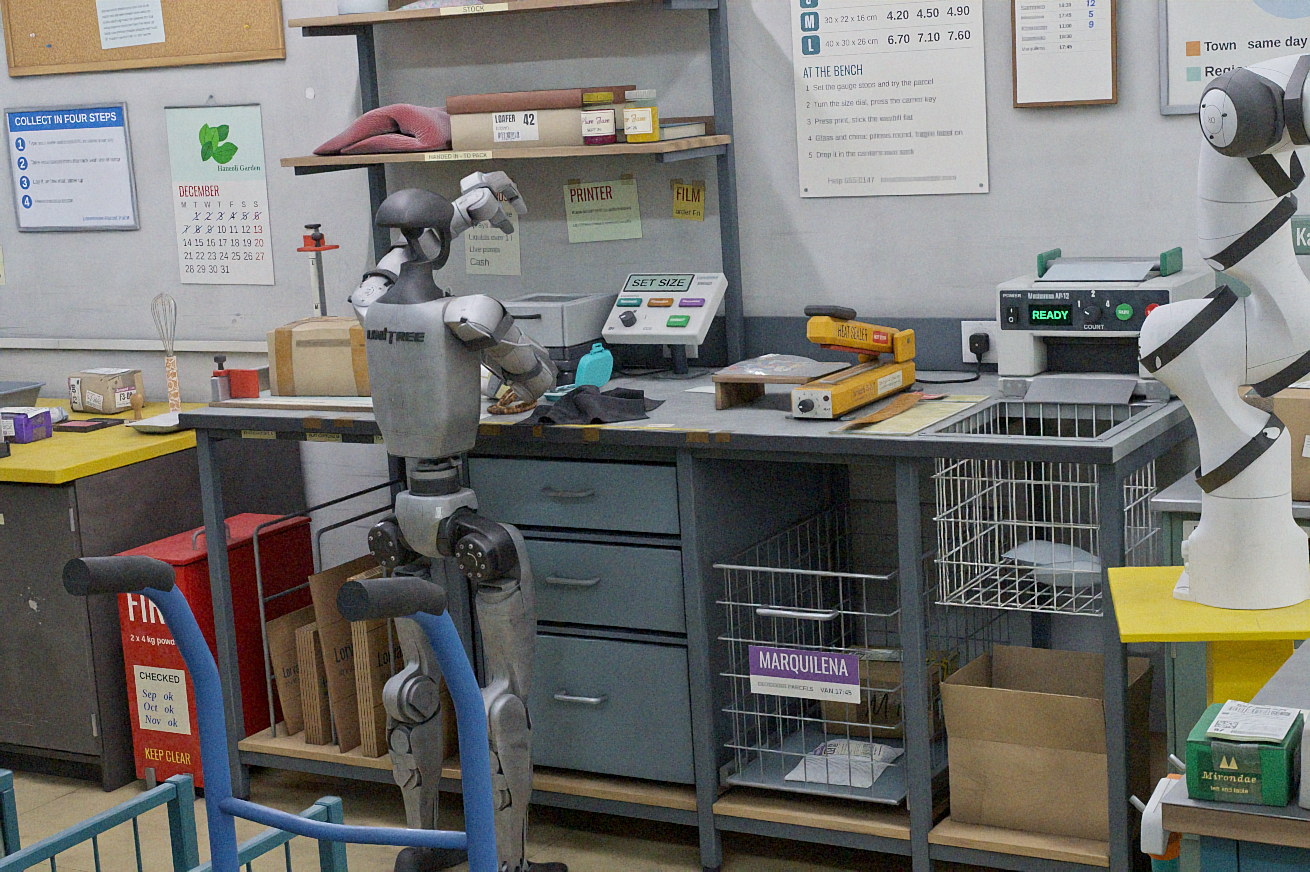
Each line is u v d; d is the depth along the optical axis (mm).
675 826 4355
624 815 4169
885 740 4221
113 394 5351
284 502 5278
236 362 5401
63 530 4687
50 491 4685
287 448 5281
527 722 4025
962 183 4363
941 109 4357
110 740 4785
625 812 4166
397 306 3881
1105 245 4245
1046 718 3749
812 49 4472
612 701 4170
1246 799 2037
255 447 5177
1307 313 2664
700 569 3991
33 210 5638
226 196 5316
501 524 3939
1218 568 2746
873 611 4645
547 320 4492
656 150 4280
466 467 4242
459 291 5027
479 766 1814
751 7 4528
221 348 5396
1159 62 4118
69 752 4832
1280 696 2357
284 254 5263
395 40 4988
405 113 4610
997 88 4296
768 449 3821
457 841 1837
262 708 4835
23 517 4740
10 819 2507
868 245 4495
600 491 4095
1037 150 4278
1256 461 2706
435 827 4192
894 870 4053
